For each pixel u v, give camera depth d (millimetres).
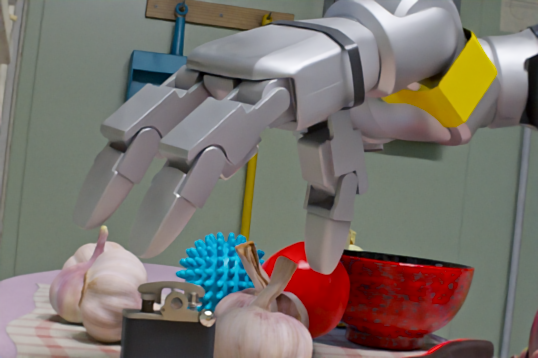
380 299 734
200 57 530
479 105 594
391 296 732
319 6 2895
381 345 758
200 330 505
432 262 833
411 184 2959
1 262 2711
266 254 2869
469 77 584
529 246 3044
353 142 562
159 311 500
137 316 497
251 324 559
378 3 572
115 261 651
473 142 3000
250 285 722
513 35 767
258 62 496
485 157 3009
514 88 741
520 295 3039
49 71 2735
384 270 730
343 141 558
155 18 2795
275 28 548
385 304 734
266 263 701
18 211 2720
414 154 2960
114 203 517
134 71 2759
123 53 2778
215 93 528
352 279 740
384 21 546
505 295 3028
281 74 492
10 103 2587
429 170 2971
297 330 564
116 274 640
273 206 2872
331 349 737
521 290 3039
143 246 471
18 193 2720
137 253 473
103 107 2767
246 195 2796
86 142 2758
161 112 522
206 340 506
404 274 728
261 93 490
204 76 528
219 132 475
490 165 3013
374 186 2935
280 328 559
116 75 2774
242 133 483
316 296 676
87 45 2756
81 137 2755
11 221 2716
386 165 2942
